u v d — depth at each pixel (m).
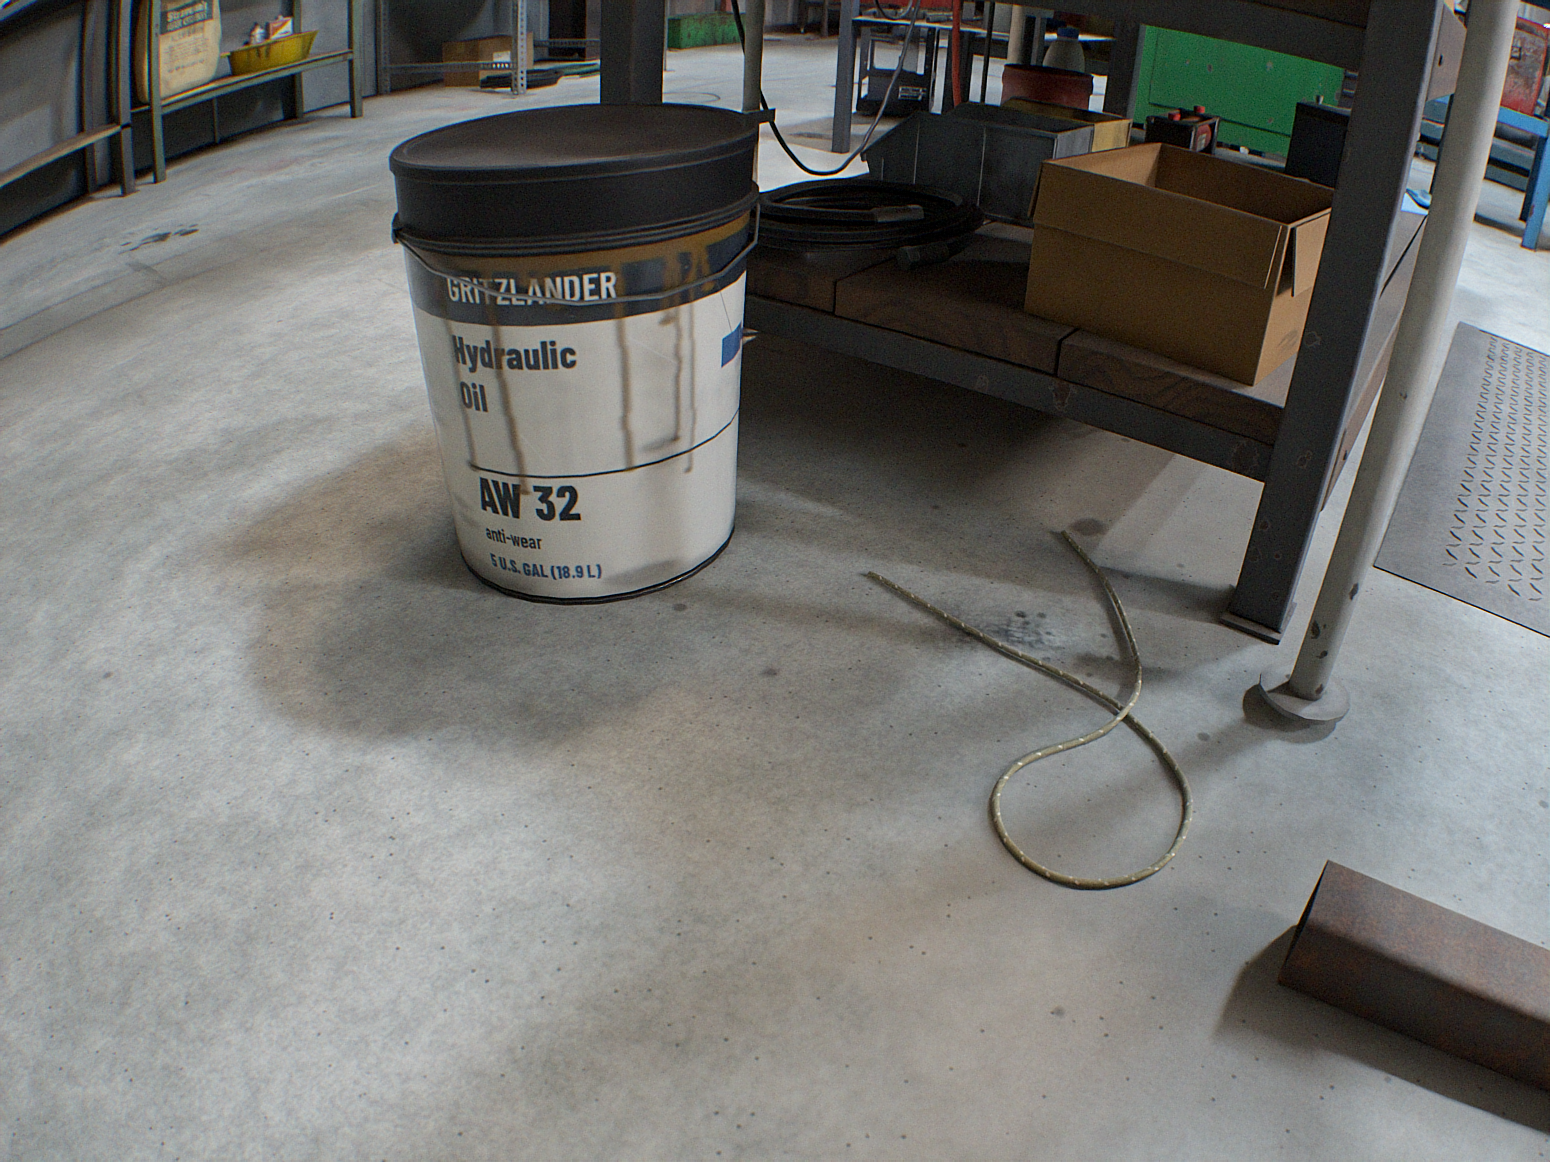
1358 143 0.682
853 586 0.935
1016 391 0.993
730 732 0.770
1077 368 0.950
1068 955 0.639
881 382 1.303
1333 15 0.676
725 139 0.711
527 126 0.776
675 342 0.774
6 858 0.564
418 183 0.655
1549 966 0.571
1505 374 1.660
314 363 1.272
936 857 0.694
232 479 1.010
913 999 0.604
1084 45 2.705
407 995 0.559
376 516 0.966
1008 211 1.278
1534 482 1.290
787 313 1.070
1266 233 0.820
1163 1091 0.566
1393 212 0.697
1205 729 0.824
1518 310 2.109
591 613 0.869
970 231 1.096
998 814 0.723
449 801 0.684
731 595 0.907
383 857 0.637
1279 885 0.698
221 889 0.592
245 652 0.782
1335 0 0.669
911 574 0.958
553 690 0.787
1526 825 0.764
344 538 0.930
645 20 0.915
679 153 0.677
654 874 0.657
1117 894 0.682
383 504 0.984
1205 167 1.080
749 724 0.779
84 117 2.419
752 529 0.996
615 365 0.751
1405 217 1.772
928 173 1.294
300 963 0.561
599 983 0.587
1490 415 1.473
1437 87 0.735
